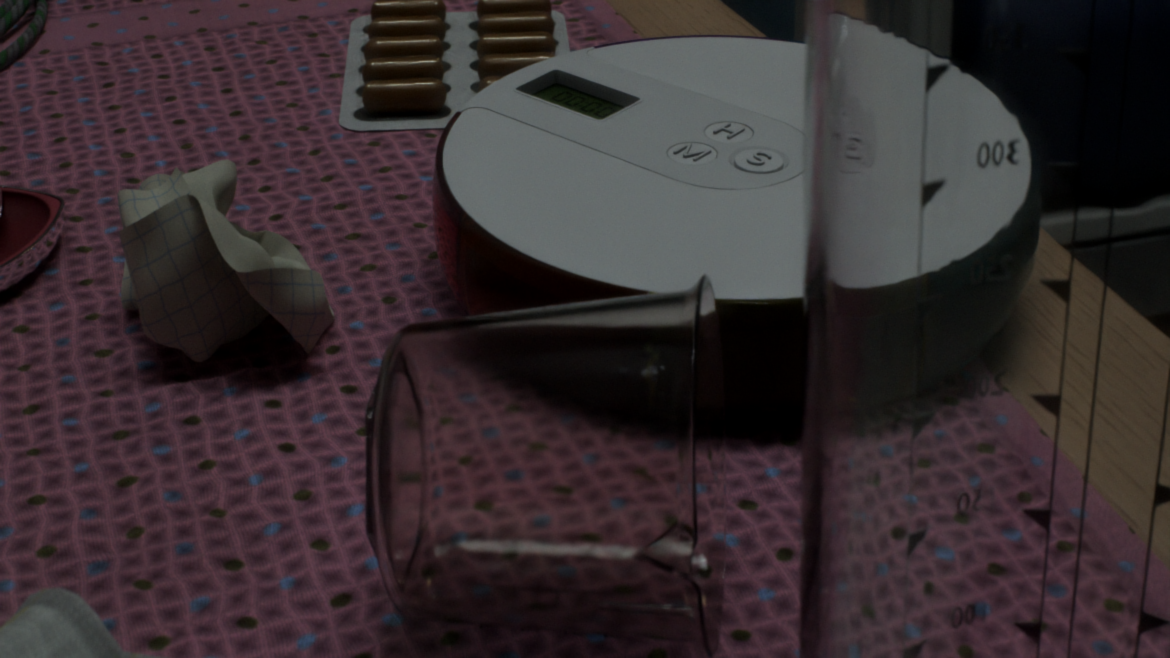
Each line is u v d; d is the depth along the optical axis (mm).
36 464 361
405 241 443
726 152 417
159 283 381
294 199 464
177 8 585
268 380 388
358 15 578
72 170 480
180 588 327
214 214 381
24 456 364
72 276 429
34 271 431
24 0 570
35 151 490
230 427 372
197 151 490
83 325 409
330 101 518
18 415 377
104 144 494
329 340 402
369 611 321
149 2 590
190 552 336
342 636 315
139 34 565
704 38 479
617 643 313
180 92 525
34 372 391
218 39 561
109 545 338
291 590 326
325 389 385
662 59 466
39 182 473
